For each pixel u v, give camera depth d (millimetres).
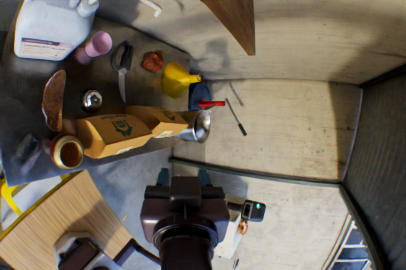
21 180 249
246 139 1786
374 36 388
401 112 555
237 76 1643
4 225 384
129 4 421
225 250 1257
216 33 695
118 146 397
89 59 438
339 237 1312
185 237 128
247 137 1779
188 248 117
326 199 1422
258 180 1759
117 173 1456
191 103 1345
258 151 1737
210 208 167
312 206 1495
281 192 1650
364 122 1088
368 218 676
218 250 1289
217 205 172
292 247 1600
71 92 401
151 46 688
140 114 580
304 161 1524
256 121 1721
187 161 2156
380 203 600
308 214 1516
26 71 249
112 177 1401
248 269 1886
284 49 802
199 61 1169
